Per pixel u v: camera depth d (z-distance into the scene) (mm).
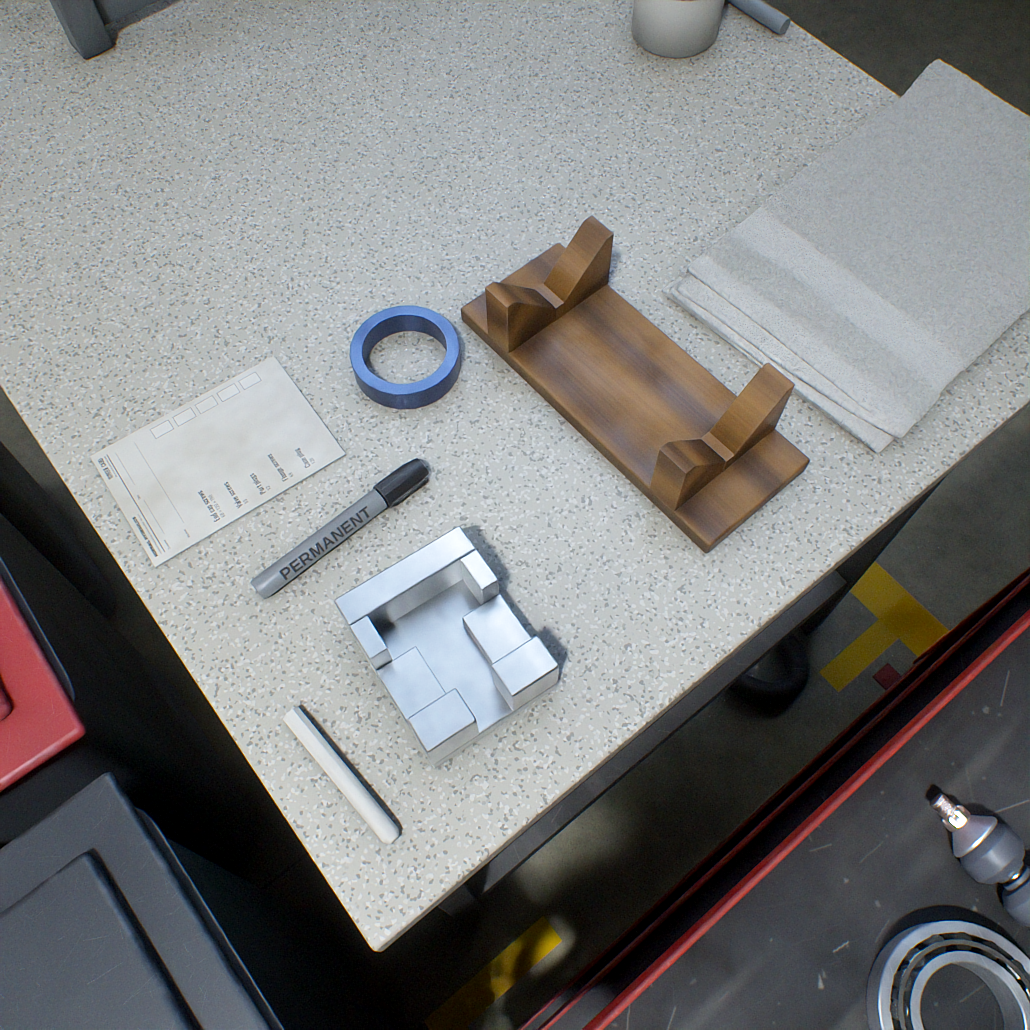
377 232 746
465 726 521
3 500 1105
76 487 643
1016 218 721
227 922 692
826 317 677
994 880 487
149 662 1287
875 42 2036
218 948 601
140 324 706
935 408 666
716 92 815
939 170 745
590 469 646
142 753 851
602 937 1239
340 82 825
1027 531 1502
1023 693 556
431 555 568
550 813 1105
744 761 1341
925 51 2021
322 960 1006
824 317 678
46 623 791
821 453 651
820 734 1358
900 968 490
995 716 550
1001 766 536
